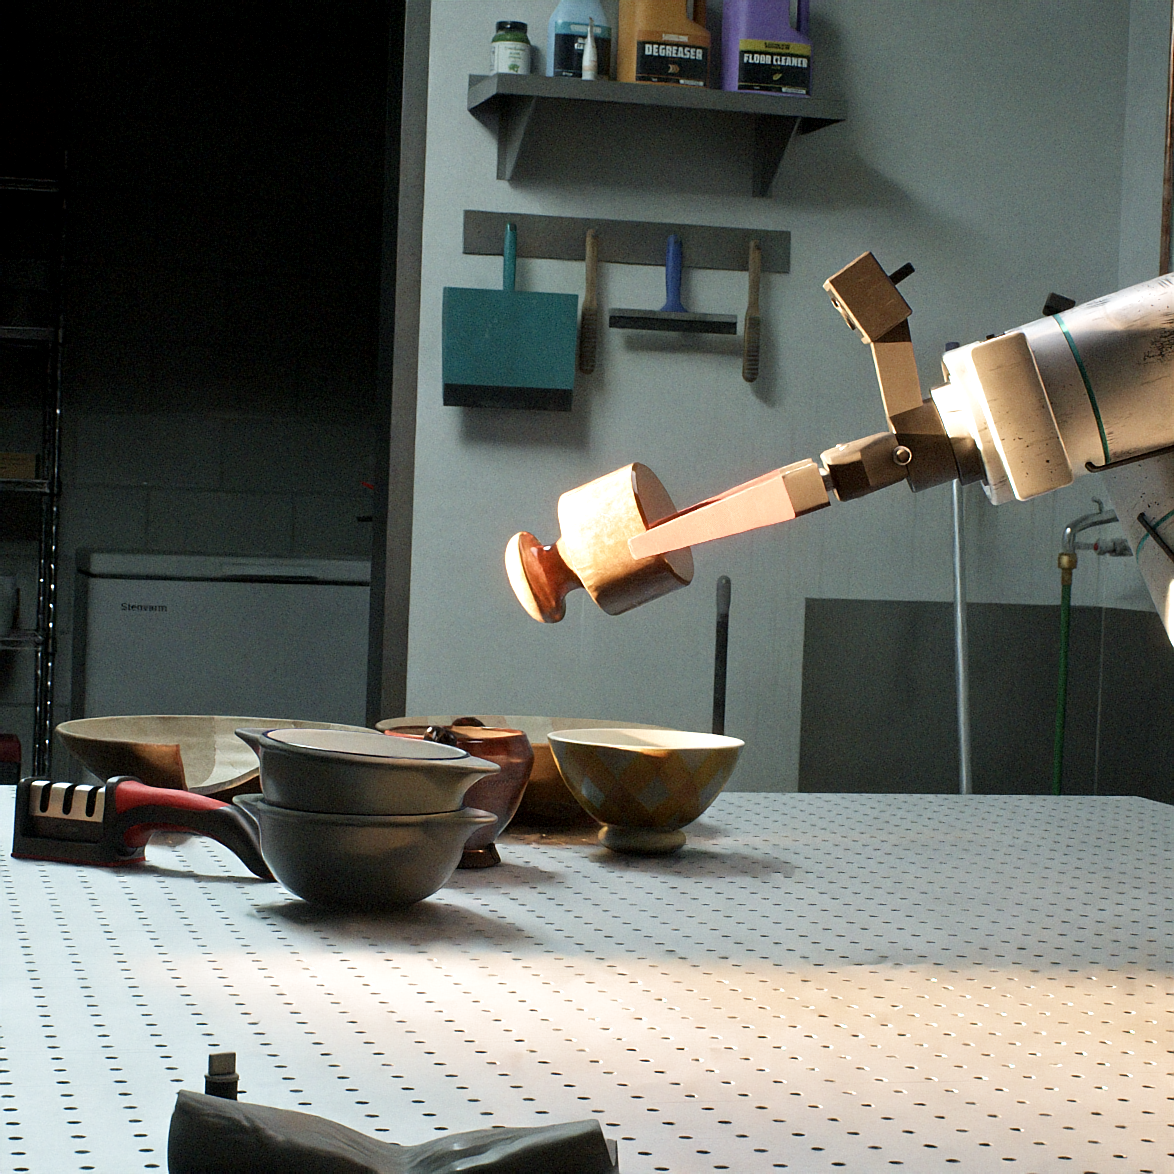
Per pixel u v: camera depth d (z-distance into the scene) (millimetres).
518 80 4766
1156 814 2448
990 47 5253
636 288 5086
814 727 5210
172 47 7457
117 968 1478
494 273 5014
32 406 7397
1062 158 5302
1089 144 5316
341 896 1682
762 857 2045
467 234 4992
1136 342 1585
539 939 1628
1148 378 1583
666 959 1574
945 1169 1097
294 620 6970
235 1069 1114
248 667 6944
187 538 7523
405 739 1790
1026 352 1570
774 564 5181
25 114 6946
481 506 5026
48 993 1399
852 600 5220
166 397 7492
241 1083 1205
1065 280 5314
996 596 5304
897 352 1626
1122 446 1605
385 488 5009
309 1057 1266
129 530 7480
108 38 7410
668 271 5056
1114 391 1585
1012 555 5309
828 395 5195
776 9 4952
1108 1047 1362
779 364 5167
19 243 6969
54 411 6955
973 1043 1360
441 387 4997
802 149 5161
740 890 1866
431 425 4995
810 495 1581
